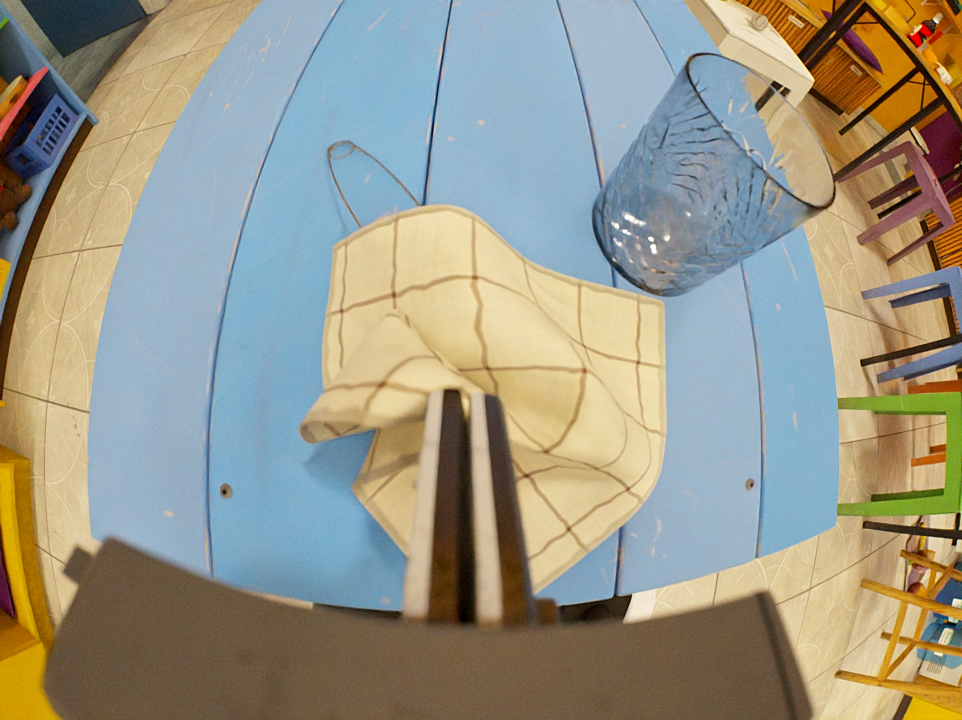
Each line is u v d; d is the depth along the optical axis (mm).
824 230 935
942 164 1007
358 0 217
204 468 142
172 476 137
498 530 54
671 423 170
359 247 152
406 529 146
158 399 144
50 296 594
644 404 167
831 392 189
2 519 358
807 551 693
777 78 485
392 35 207
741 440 173
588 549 152
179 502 135
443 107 193
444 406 82
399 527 145
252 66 191
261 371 153
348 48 200
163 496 135
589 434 118
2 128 299
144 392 143
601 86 214
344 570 141
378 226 146
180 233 161
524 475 154
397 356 95
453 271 120
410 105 192
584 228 185
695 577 155
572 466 140
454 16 218
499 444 74
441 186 181
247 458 145
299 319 160
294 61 194
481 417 81
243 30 200
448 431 74
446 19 218
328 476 148
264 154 177
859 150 1200
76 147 666
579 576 151
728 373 179
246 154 175
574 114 204
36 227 589
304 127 182
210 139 175
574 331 165
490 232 145
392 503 147
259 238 165
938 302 1091
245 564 135
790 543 164
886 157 741
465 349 121
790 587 668
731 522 163
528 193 186
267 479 144
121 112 733
